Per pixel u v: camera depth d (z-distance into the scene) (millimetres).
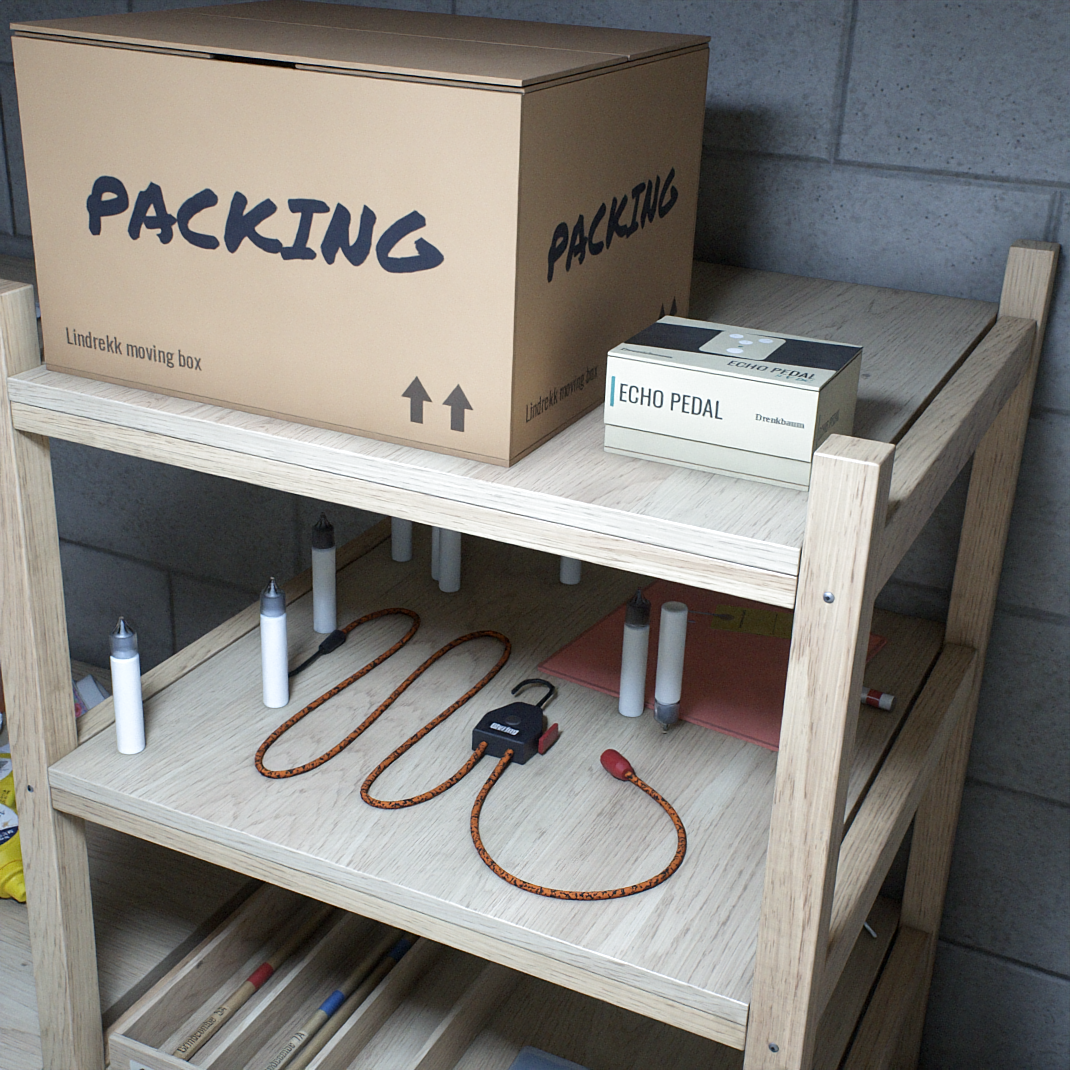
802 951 977
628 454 1008
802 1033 1000
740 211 1490
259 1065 1406
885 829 1205
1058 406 1423
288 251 998
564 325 1015
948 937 1671
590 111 982
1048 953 1624
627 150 1051
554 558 1651
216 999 1484
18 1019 1475
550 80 923
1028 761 1558
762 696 1383
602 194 1027
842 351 1004
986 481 1434
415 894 1110
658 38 1123
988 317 1361
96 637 2096
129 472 1963
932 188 1404
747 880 1136
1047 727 1537
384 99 929
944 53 1361
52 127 1047
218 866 1703
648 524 918
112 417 1078
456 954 1556
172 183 1020
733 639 1484
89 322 1094
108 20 1079
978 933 1653
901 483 985
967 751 1558
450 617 1512
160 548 1986
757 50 1430
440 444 998
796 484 964
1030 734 1547
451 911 1100
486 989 1454
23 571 1172
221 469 1052
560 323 1008
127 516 1991
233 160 992
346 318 996
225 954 1494
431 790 1218
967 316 1362
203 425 1044
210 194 1009
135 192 1036
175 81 991
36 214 1080
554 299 991
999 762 1572
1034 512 1467
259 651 1433
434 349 975
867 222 1440
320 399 1028
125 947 1574
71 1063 1363
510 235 923
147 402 1071
